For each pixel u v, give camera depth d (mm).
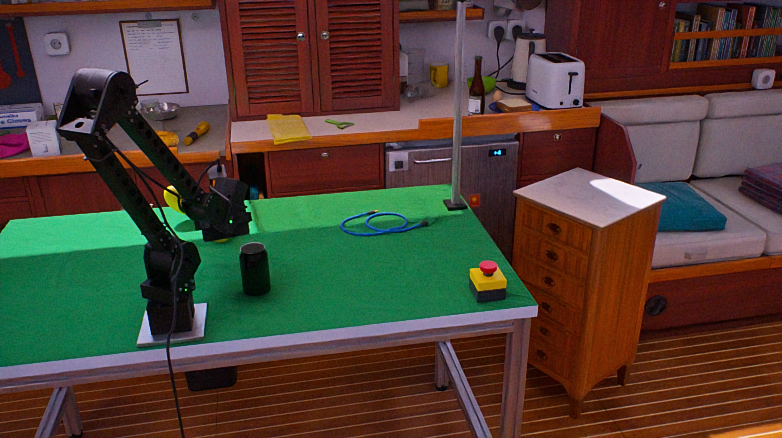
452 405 2429
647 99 2924
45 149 2301
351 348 1512
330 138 2367
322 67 2502
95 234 1900
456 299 1572
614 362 2375
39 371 1381
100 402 2464
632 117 2878
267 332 1460
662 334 2780
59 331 1472
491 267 1546
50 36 2609
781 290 2763
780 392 2473
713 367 2608
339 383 2546
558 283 2219
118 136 2511
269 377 2583
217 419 2377
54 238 1880
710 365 2620
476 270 1585
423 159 2475
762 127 3044
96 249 1818
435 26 2941
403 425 2340
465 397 2136
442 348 2370
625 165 2423
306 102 2544
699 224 2638
